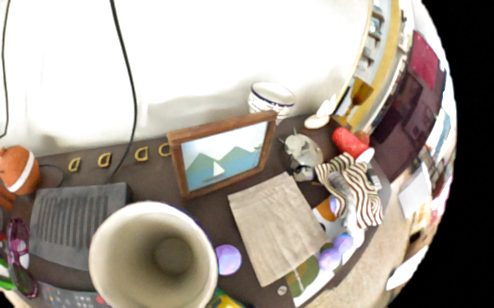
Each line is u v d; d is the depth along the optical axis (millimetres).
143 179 212
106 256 60
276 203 184
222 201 193
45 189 134
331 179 190
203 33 181
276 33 200
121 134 268
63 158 221
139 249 95
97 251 55
